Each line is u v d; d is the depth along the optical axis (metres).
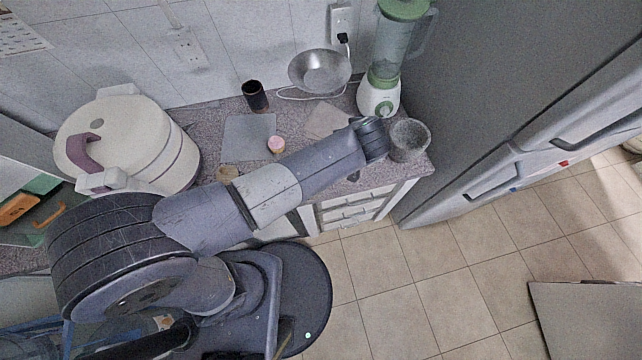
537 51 0.448
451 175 0.812
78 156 0.467
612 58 0.354
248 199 0.246
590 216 1.594
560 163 0.713
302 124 0.879
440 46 0.713
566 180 1.713
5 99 0.713
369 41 0.873
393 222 1.570
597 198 1.652
